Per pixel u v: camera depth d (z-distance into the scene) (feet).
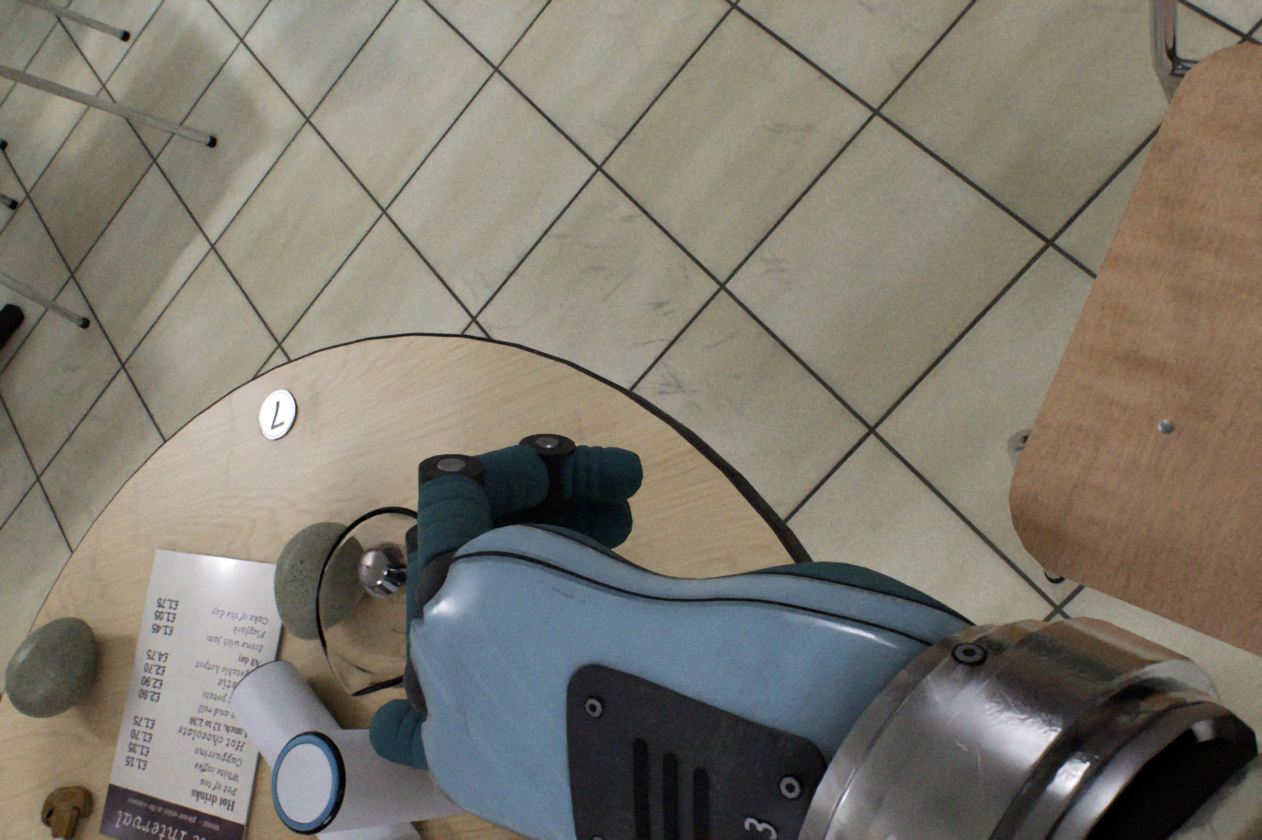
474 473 0.700
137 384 6.951
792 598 0.499
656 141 5.341
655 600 0.527
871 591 0.502
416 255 5.979
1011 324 4.314
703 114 5.238
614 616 0.528
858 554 4.429
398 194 6.144
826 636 0.479
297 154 6.640
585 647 0.526
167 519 2.827
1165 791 0.382
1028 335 4.273
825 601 0.495
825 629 0.481
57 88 6.273
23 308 7.763
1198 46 4.179
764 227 4.949
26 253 7.888
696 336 5.008
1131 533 2.594
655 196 5.278
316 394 2.652
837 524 4.498
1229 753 0.407
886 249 4.637
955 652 0.439
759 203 4.987
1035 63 4.482
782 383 4.748
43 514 7.159
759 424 4.762
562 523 0.777
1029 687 0.404
